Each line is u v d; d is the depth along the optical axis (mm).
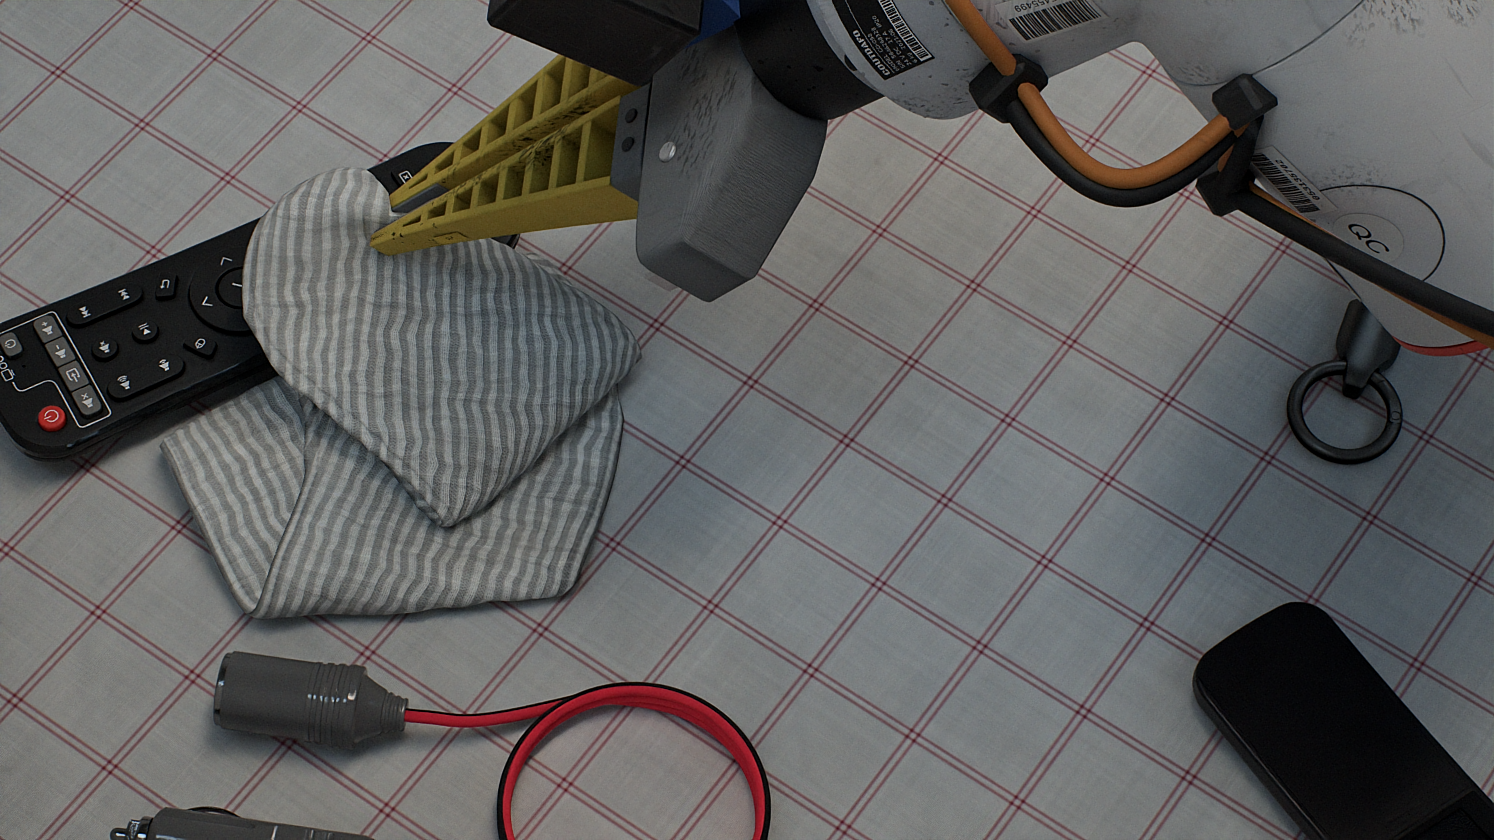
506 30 796
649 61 803
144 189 1040
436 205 929
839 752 939
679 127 835
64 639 950
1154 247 1043
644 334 1017
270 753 932
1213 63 756
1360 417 1010
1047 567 976
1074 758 941
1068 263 1039
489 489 962
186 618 955
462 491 956
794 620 963
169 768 928
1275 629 949
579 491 979
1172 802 935
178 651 949
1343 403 1013
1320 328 1028
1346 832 915
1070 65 786
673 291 1027
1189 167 764
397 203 949
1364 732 933
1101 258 1040
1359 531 988
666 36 793
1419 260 781
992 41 764
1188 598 972
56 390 973
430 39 1079
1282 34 743
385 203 947
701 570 971
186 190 1041
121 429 972
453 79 1070
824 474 991
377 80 1069
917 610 966
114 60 1069
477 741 937
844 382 1010
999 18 764
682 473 989
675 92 843
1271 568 979
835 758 938
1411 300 755
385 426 958
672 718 943
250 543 958
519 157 902
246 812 922
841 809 929
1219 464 999
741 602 965
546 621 959
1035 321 1026
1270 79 752
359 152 1052
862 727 944
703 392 1006
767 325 1021
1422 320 798
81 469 982
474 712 942
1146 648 962
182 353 982
